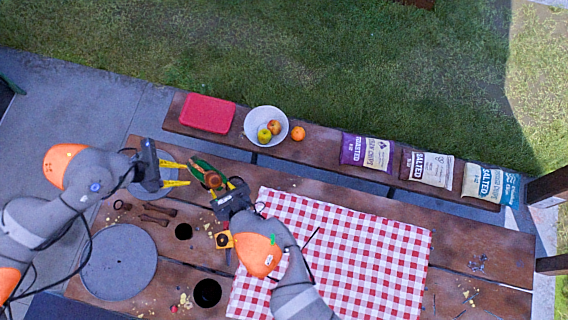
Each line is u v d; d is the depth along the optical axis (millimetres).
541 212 2535
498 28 2971
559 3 3048
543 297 2375
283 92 2758
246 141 2146
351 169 2113
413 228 1706
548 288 2392
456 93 2770
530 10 3030
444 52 2882
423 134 2623
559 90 2809
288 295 1035
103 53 2791
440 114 2712
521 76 2842
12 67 2750
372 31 2900
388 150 2115
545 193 2347
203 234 1678
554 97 2804
